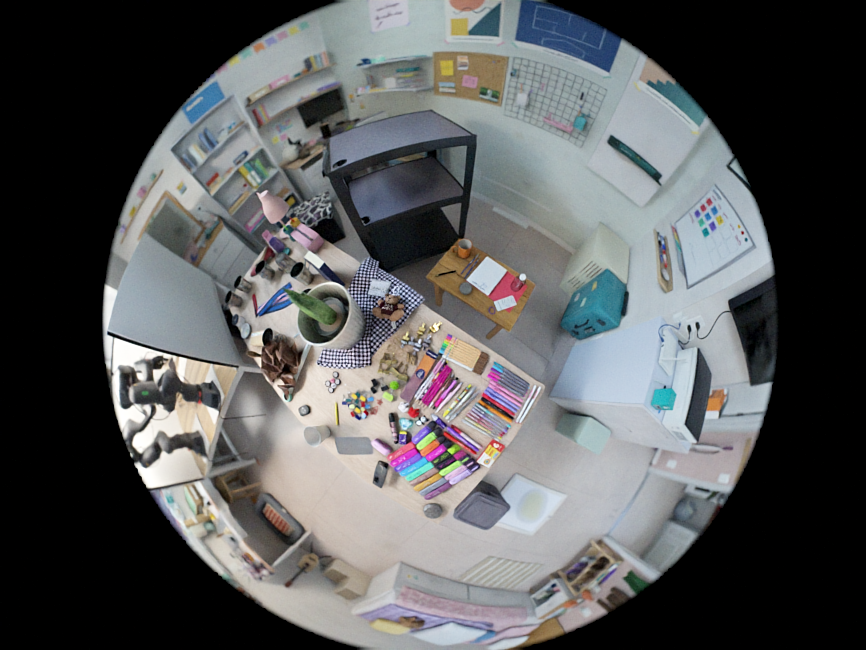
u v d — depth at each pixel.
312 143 1.217
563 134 0.777
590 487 1.042
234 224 1.220
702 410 0.293
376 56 0.578
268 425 1.235
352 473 1.163
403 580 0.644
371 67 0.705
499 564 0.833
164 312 0.295
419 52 0.525
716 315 0.272
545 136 0.876
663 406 0.400
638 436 0.689
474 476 0.556
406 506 0.519
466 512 0.850
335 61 0.591
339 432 0.600
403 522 1.036
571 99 0.505
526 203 1.549
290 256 0.816
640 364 0.598
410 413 0.610
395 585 0.561
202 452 0.474
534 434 1.241
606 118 0.470
